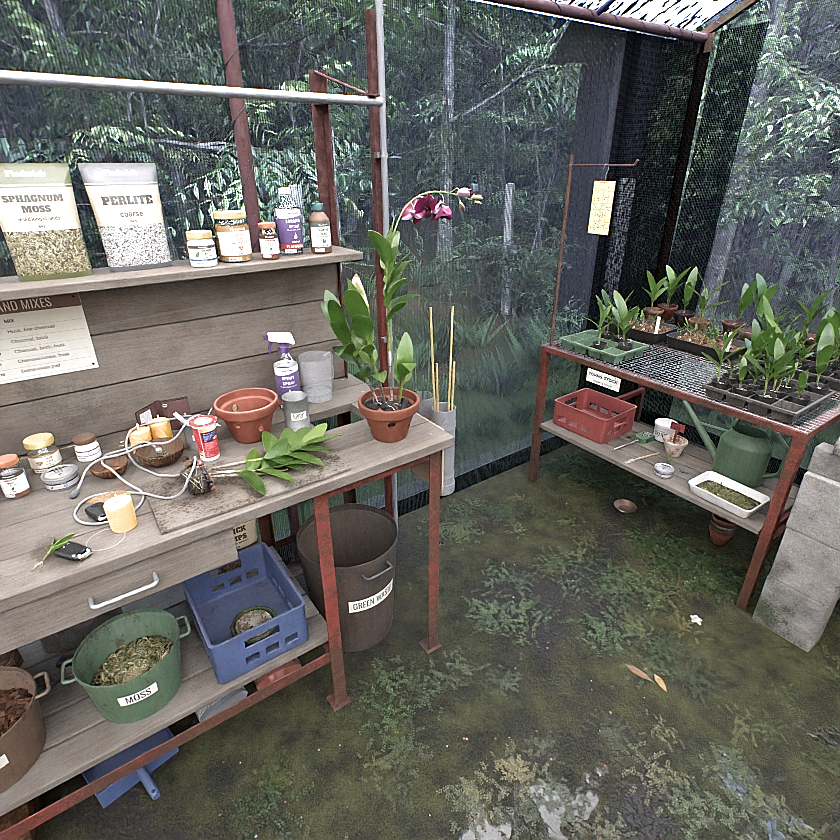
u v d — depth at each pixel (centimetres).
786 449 205.6
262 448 147.8
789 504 207.1
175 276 134.5
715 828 139.1
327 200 170.5
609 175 260.6
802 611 185.5
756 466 212.9
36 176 119.7
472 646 190.6
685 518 257.5
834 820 140.9
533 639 193.2
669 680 178.0
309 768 152.9
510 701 171.3
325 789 147.9
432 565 172.9
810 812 142.6
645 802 144.5
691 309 305.6
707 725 164.0
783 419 178.6
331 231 174.9
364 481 143.3
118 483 132.2
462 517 258.6
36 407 142.4
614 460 238.3
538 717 166.4
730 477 219.7
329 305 134.5
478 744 158.8
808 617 184.3
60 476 129.1
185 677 149.6
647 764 153.6
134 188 131.3
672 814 142.0
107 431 154.8
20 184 118.3
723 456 220.6
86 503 124.5
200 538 116.8
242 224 146.4
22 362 136.7
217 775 151.4
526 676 179.5
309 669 156.8
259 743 159.5
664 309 287.1
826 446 170.7
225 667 145.2
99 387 149.9
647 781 149.4
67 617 106.9
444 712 168.0
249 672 150.8
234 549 124.2
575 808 143.3
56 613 105.4
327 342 186.6
